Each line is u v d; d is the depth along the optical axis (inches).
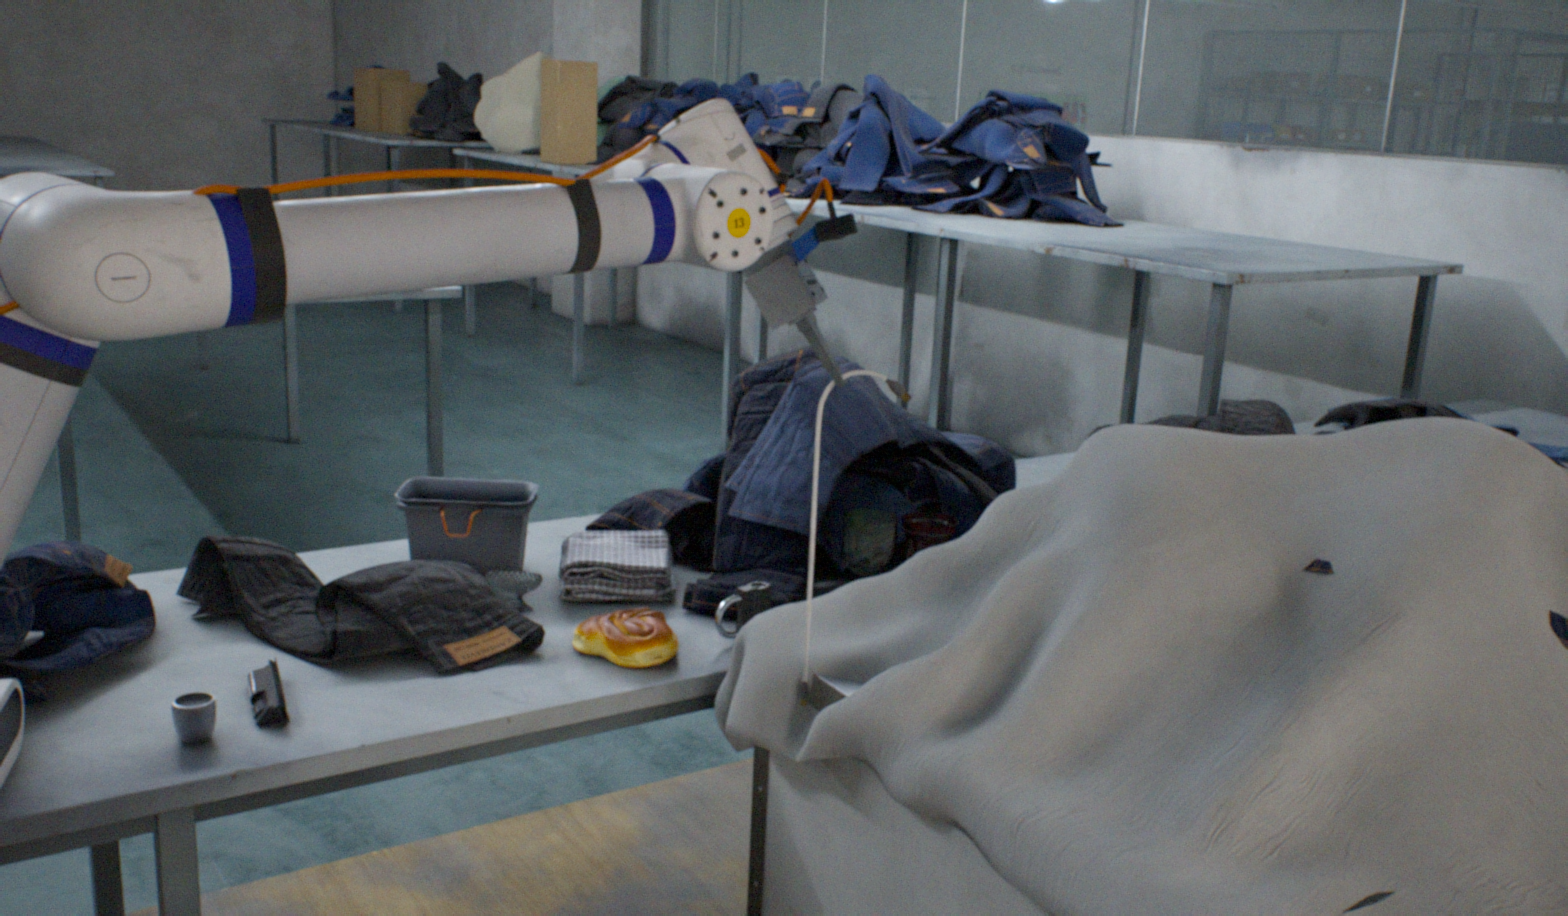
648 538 90.55
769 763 73.62
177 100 539.50
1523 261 176.04
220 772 63.65
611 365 318.34
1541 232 173.83
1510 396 179.15
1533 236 174.70
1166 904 49.39
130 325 43.57
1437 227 185.05
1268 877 51.54
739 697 70.86
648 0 356.55
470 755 71.58
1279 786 54.28
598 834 103.53
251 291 45.20
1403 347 190.81
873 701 63.56
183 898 64.94
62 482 157.12
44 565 76.49
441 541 88.24
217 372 290.64
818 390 92.23
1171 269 157.73
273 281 45.43
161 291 43.35
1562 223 171.60
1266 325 208.87
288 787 66.67
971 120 222.93
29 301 43.16
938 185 220.75
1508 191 176.74
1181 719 58.66
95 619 76.32
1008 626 64.15
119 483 211.11
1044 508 69.45
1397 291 190.72
